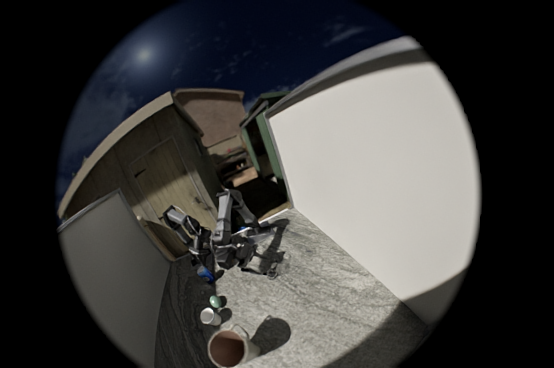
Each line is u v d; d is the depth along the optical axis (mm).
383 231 326
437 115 79
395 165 226
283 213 1097
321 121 409
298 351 264
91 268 194
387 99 167
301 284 532
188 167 1754
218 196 649
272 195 3499
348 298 386
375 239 370
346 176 421
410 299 203
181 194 1834
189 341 328
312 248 698
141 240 683
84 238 215
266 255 764
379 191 304
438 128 88
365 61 147
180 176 1747
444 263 105
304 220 933
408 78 93
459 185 73
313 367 189
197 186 1893
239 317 450
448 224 106
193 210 1982
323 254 635
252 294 553
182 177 1763
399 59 81
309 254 670
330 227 670
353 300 368
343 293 415
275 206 2970
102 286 210
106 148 929
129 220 630
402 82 111
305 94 401
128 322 225
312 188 697
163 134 1451
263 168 4667
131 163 1360
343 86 251
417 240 199
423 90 80
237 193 699
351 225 489
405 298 228
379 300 308
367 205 370
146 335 262
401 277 258
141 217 1513
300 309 425
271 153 2596
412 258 217
